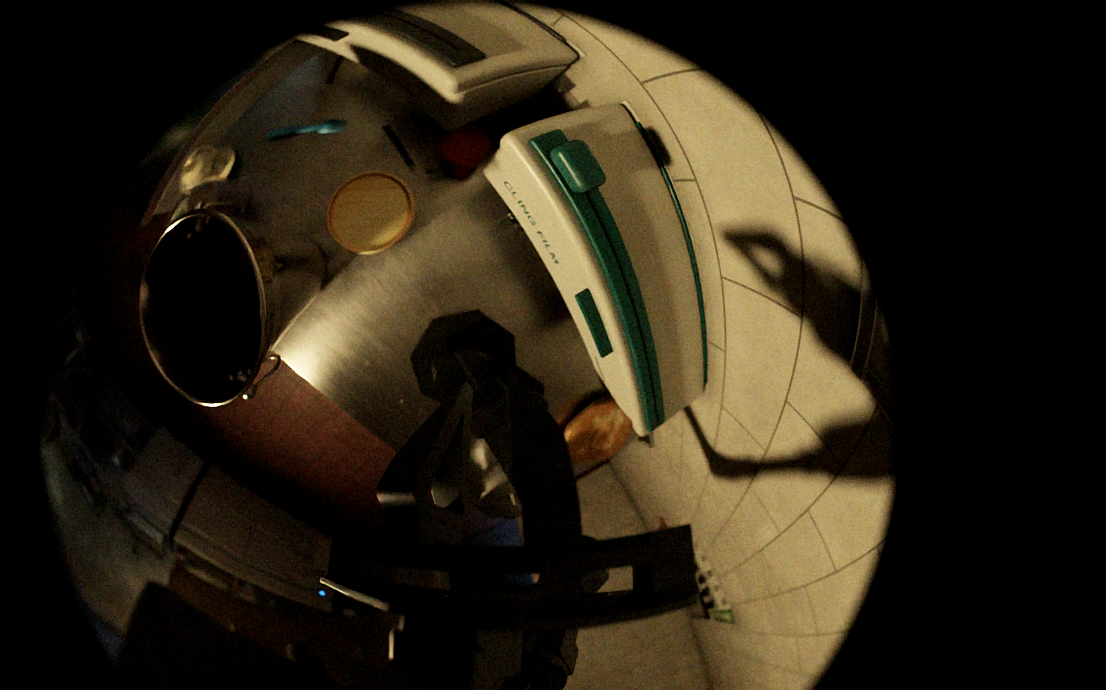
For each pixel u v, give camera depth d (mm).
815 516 91
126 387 916
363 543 108
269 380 1330
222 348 251
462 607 74
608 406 584
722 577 417
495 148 254
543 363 532
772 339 117
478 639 55
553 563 72
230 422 1451
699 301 196
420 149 245
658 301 197
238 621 1347
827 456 73
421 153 251
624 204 138
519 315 459
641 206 137
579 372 556
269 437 1598
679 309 202
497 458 392
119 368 780
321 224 300
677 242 155
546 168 122
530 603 85
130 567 592
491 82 76
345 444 1740
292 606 1669
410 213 231
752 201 52
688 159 75
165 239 80
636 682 918
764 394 160
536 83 86
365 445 1769
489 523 2655
